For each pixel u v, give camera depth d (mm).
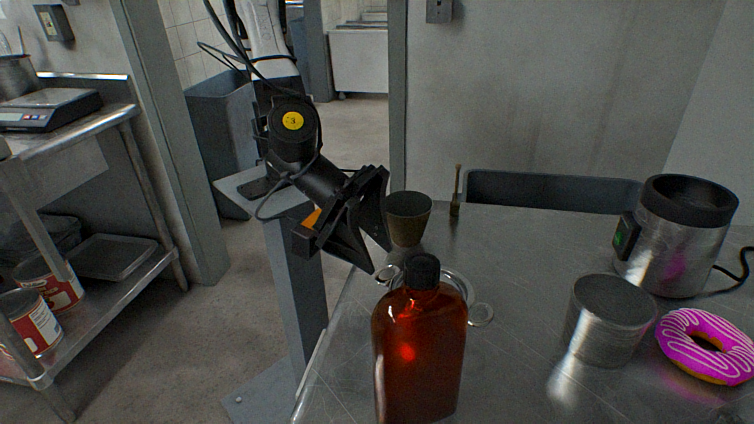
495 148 1322
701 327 518
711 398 464
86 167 1379
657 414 450
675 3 1028
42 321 1312
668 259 563
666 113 1164
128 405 1446
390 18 1180
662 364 504
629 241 594
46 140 1200
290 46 5872
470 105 1266
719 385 478
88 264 1689
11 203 1158
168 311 1829
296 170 524
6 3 1410
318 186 520
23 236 1852
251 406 1416
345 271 2031
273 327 1734
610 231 743
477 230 756
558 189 1231
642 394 471
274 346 1649
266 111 540
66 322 1451
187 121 1664
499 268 664
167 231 1758
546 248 705
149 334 1719
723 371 461
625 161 1259
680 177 599
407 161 1411
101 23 1376
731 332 500
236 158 2206
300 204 874
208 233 1874
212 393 1477
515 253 696
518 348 529
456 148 1349
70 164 1322
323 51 4113
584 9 1074
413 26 1181
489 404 465
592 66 1140
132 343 1681
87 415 1418
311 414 460
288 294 1083
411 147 1380
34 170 1212
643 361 508
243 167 2285
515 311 584
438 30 1173
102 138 1634
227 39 465
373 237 591
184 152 1663
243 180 971
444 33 1174
